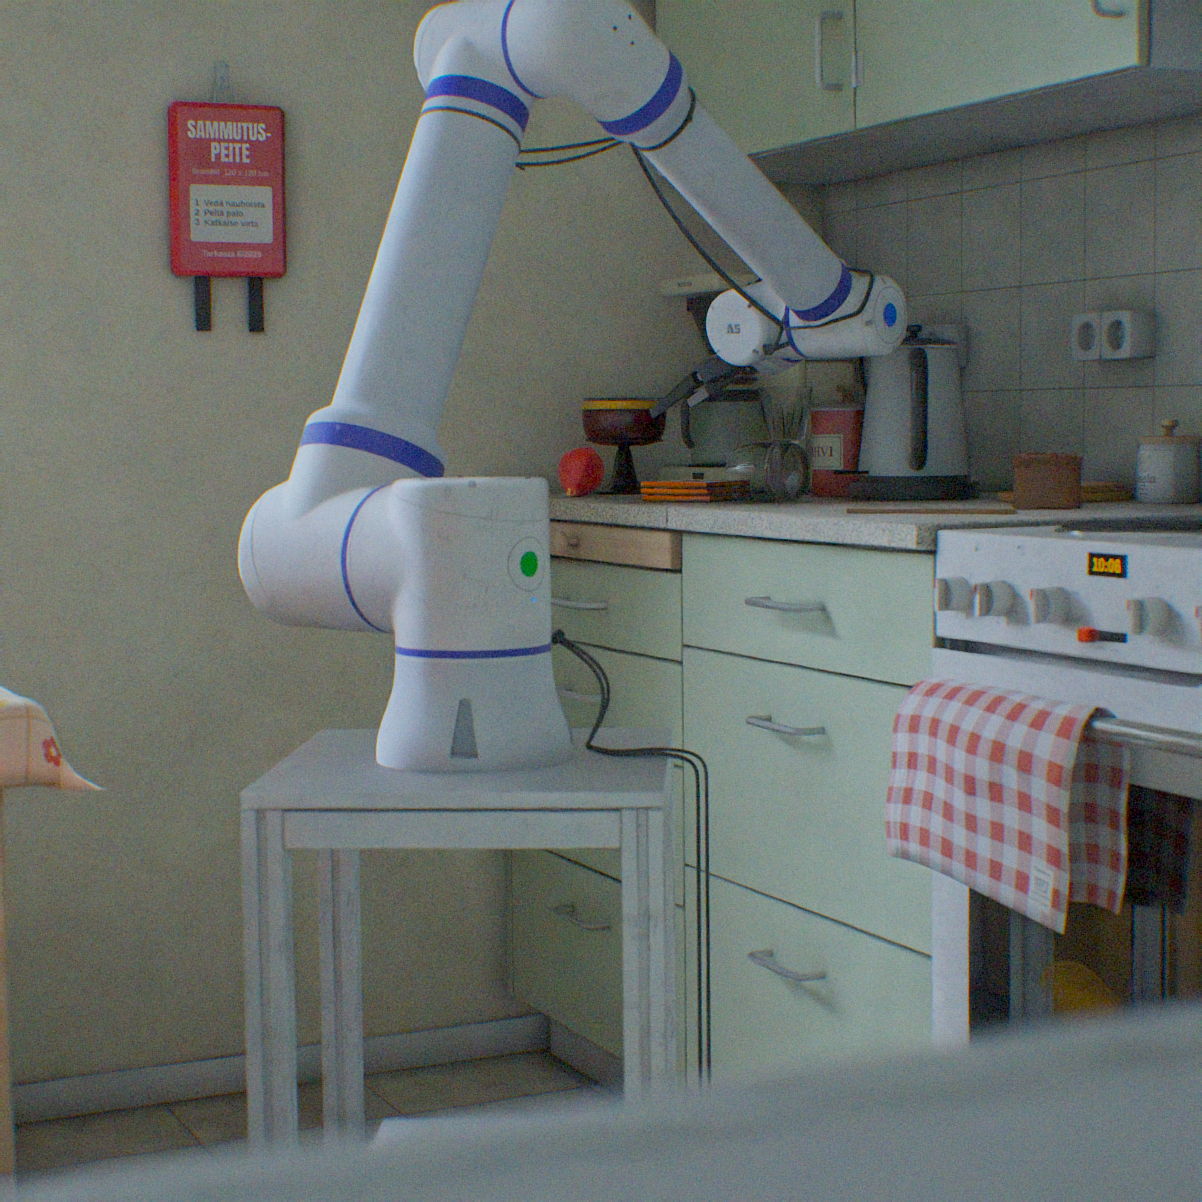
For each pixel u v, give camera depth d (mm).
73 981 3288
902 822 2326
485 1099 3358
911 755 2301
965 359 3374
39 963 3265
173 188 3238
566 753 2244
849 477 3212
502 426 3517
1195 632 1983
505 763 2186
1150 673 2153
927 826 2284
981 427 3350
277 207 3300
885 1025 2551
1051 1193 328
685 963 3007
